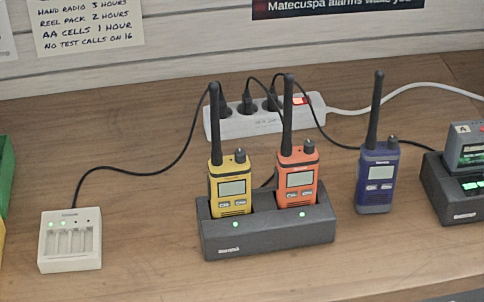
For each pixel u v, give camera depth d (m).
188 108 1.312
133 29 1.295
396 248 1.040
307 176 1.003
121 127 1.273
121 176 1.172
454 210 1.043
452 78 1.379
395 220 1.084
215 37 1.341
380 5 1.351
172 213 1.105
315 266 1.018
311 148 0.982
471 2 1.379
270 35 1.358
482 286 1.019
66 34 1.275
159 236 1.068
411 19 1.386
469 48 1.459
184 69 1.377
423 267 1.009
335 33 1.380
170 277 1.006
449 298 1.063
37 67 1.313
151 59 1.358
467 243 1.042
